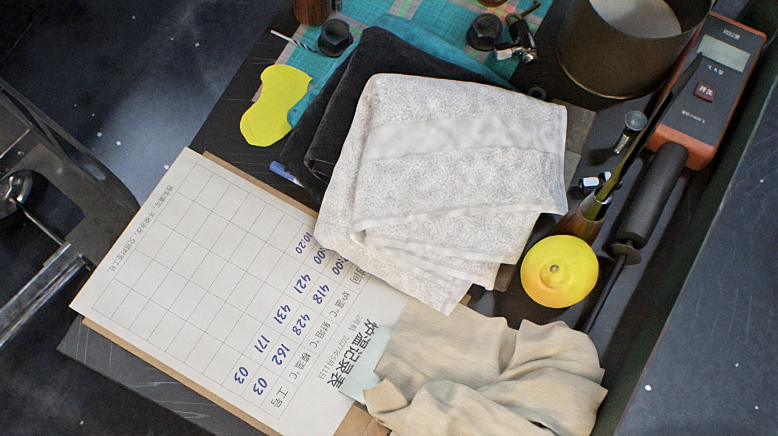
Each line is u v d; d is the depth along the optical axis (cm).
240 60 168.3
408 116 62.7
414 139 63.0
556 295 63.0
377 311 68.5
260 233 70.9
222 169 72.6
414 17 76.1
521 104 65.5
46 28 172.7
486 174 64.0
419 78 63.6
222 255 70.5
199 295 69.6
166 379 68.2
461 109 63.1
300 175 69.8
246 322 68.8
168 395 67.8
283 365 67.7
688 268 61.0
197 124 164.9
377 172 63.0
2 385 152.3
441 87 63.4
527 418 62.6
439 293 67.2
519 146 64.7
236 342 68.4
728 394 145.8
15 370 153.0
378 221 63.5
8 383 152.4
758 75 71.4
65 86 168.6
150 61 169.2
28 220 161.0
